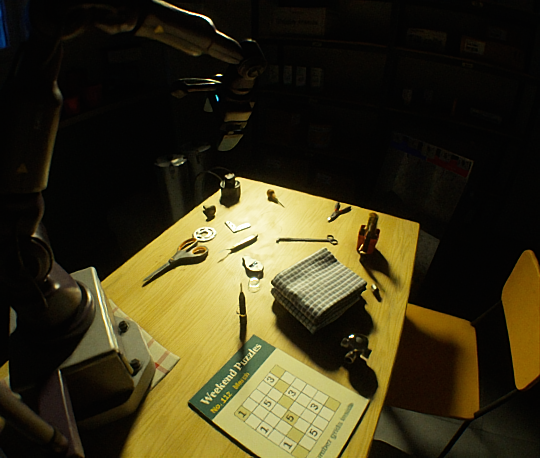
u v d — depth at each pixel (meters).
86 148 1.637
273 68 2.014
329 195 2.310
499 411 1.041
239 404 0.493
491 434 0.962
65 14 0.240
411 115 1.681
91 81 2.081
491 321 1.465
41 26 0.238
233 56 0.444
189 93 2.288
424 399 0.736
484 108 1.701
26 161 0.291
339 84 2.204
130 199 1.814
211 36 0.386
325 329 0.635
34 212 0.321
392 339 0.608
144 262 0.804
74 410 0.410
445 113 1.725
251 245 0.872
